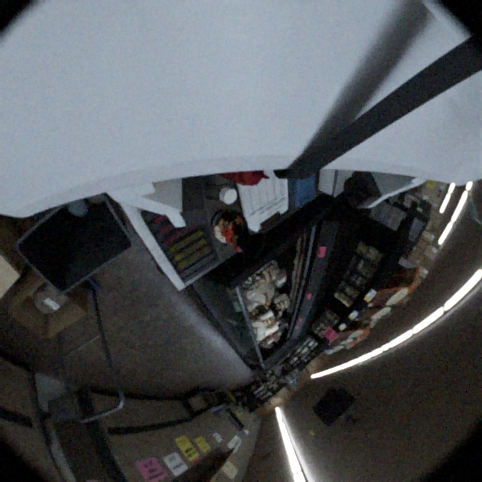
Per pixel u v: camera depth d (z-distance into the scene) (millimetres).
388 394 1710
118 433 1220
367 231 917
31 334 824
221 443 3103
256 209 583
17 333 702
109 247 643
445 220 3879
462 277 1601
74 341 1191
